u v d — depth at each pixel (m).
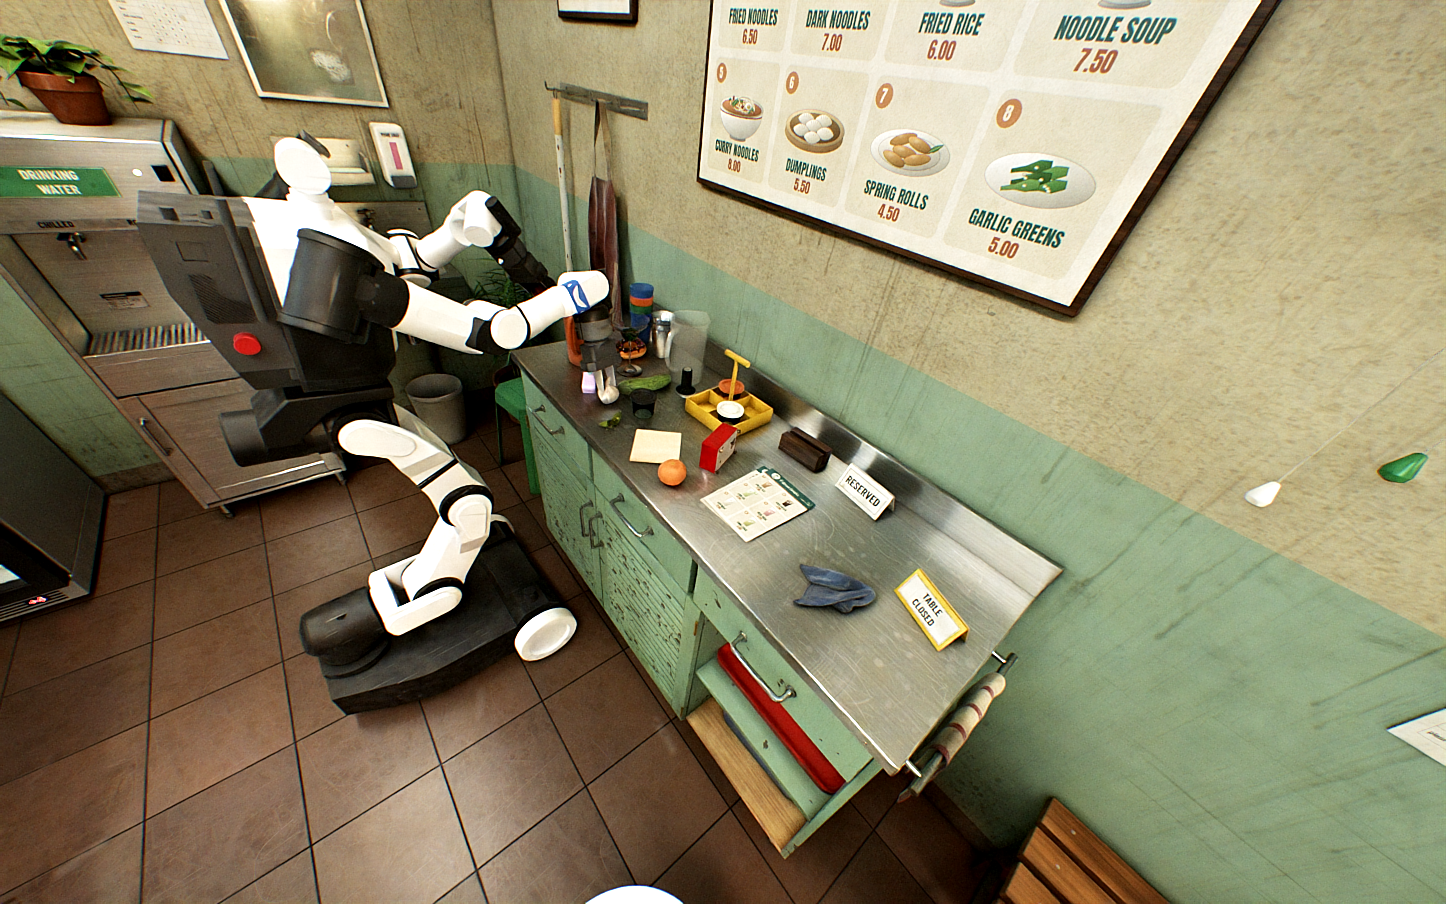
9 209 1.161
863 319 1.014
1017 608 0.889
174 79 1.432
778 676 0.838
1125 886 0.941
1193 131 0.562
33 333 1.536
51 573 1.427
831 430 1.173
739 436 1.212
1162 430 0.693
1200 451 0.668
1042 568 0.883
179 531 1.798
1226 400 0.631
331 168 1.726
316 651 1.246
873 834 1.327
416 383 2.284
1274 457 0.615
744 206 1.163
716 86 1.079
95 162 1.200
